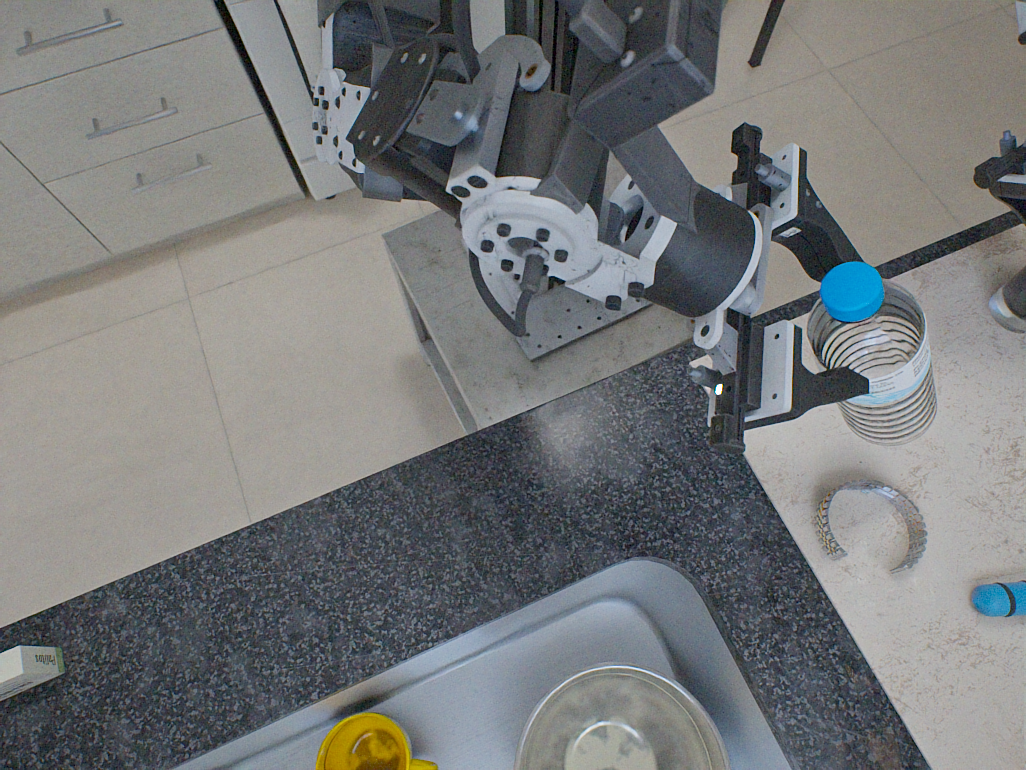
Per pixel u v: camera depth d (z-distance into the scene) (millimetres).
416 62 306
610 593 637
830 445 504
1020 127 1785
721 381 309
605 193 1132
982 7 1967
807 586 467
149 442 1467
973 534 476
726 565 473
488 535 484
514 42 277
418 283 1067
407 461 507
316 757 597
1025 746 423
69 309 1604
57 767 429
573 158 248
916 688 437
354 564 477
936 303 551
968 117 1801
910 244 1643
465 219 258
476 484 499
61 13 1069
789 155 328
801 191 322
